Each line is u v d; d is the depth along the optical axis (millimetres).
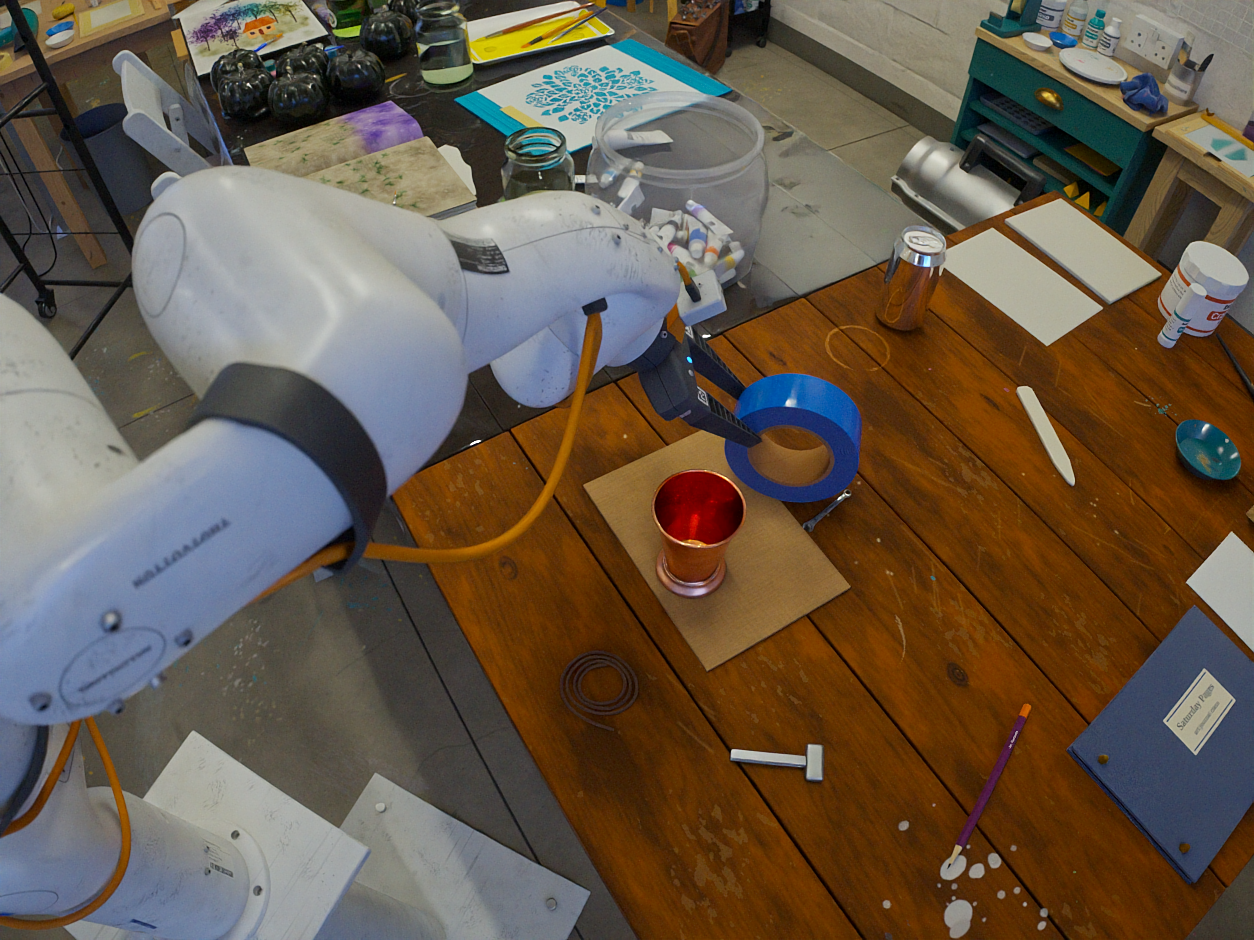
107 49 1898
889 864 583
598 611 725
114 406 1949
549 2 1687
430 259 325
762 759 631
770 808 620
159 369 2030
